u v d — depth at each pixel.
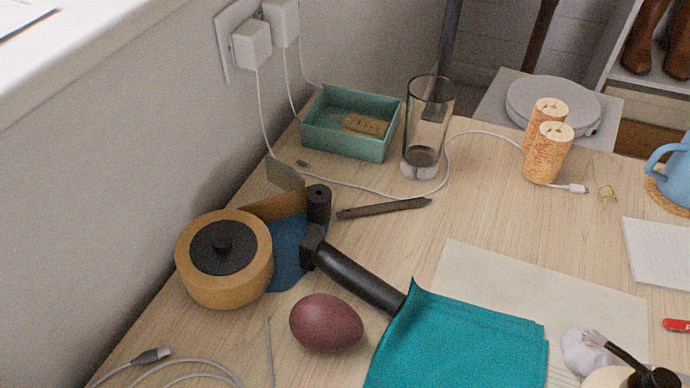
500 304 0.553
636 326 0.535
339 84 1.006
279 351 0.512
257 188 0.678
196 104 0.556
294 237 0.610
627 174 0.704
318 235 0.553
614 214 0.650
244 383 0.488
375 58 1.206
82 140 0.416
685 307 0.553
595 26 1.807
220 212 0.566
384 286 0.524
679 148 0.613
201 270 0.515
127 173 0.481
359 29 1.025
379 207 0.639
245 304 0.542
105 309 0.509
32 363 0.435
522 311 0.547
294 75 0.784
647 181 0.686
